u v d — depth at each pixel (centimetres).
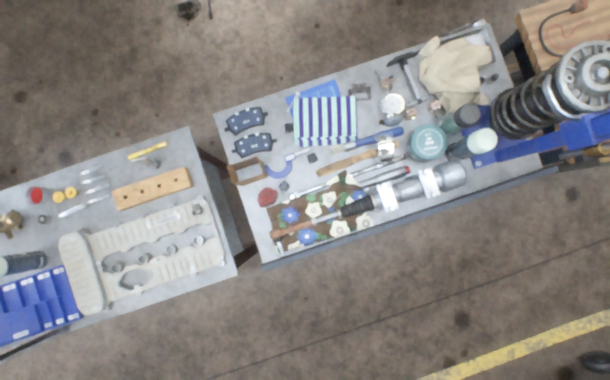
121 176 138.3
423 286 216.7
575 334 215.8
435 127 124.5
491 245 217.5
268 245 131.6
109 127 219.4
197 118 219.6
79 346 215.3
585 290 216.7
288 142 132.8
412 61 133.8
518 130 109.4
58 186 138.2
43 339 125.4
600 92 80.9
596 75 80.9
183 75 220.4
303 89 133.4
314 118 131.9
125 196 135.6
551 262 217.2
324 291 216.5
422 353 215.4
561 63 82.7
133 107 219.8
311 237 129.6
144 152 137.1
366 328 215.9
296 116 131.8
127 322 215.8
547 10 132.4
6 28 221.2
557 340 215.6
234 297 216.3
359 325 215.9
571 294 216.6
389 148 122.1
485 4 222.1
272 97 133.3
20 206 137.9
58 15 221.6
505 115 109.9
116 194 134.1
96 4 221.8
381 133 130.1
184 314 216.0
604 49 82.4
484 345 215.6
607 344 215.7
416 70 133.7
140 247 137.5
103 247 134.8
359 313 216.1
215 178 182.5
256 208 132.0
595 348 215.6
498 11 222.0
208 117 219.7
